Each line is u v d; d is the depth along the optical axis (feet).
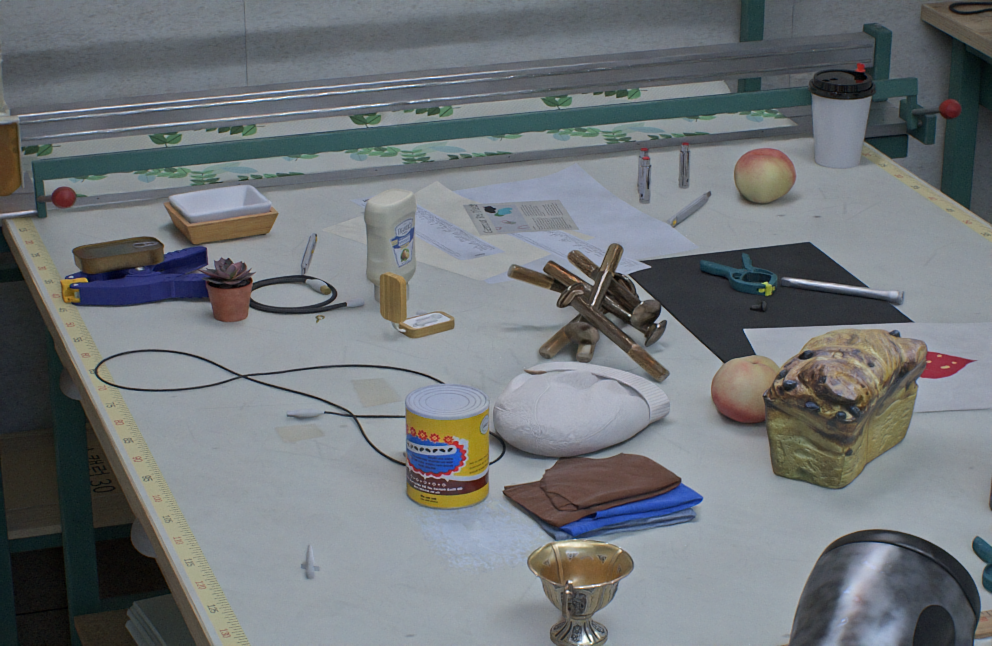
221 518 8.482
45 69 12.714
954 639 7.195
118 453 8.948
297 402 9.358
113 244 10.473
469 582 8.077
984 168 14.733
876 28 12.696
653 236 10.968
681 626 7.818
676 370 9.648
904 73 14.297
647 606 7.935
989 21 13.772
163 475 8.783
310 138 11.407
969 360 9.712
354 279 10.504
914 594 7.141
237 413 9.265
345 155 11.972
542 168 11.818
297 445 9.015
